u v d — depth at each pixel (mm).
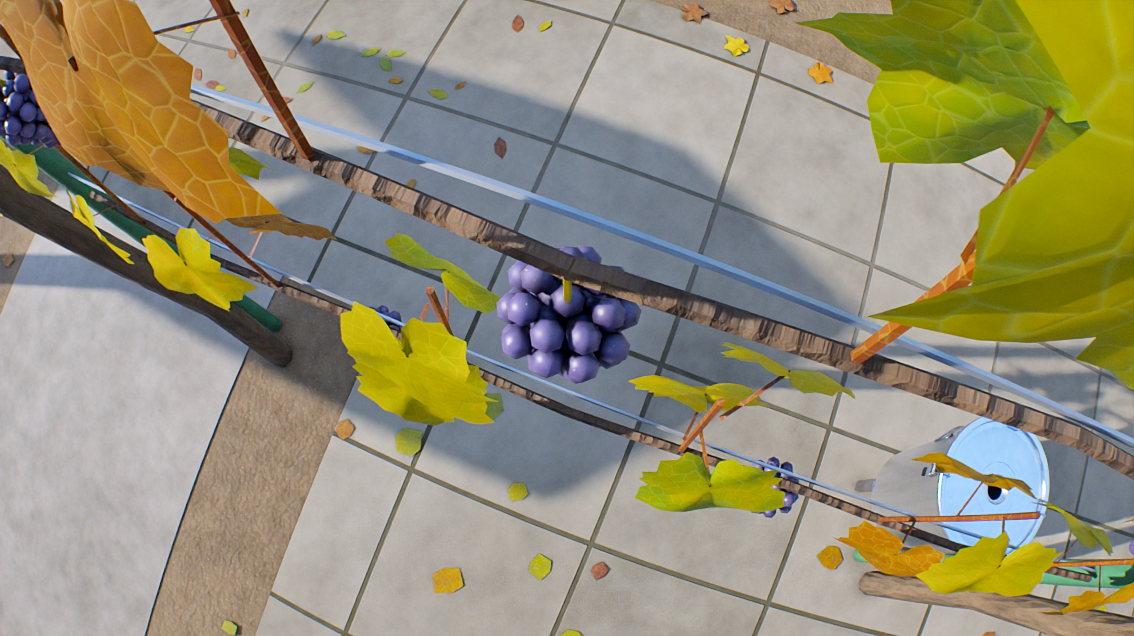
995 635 1525
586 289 361
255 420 1772
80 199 703
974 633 1535
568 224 1917
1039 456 1189
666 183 1949
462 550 1666
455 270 645
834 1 2164
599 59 2079
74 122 197
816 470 1705
